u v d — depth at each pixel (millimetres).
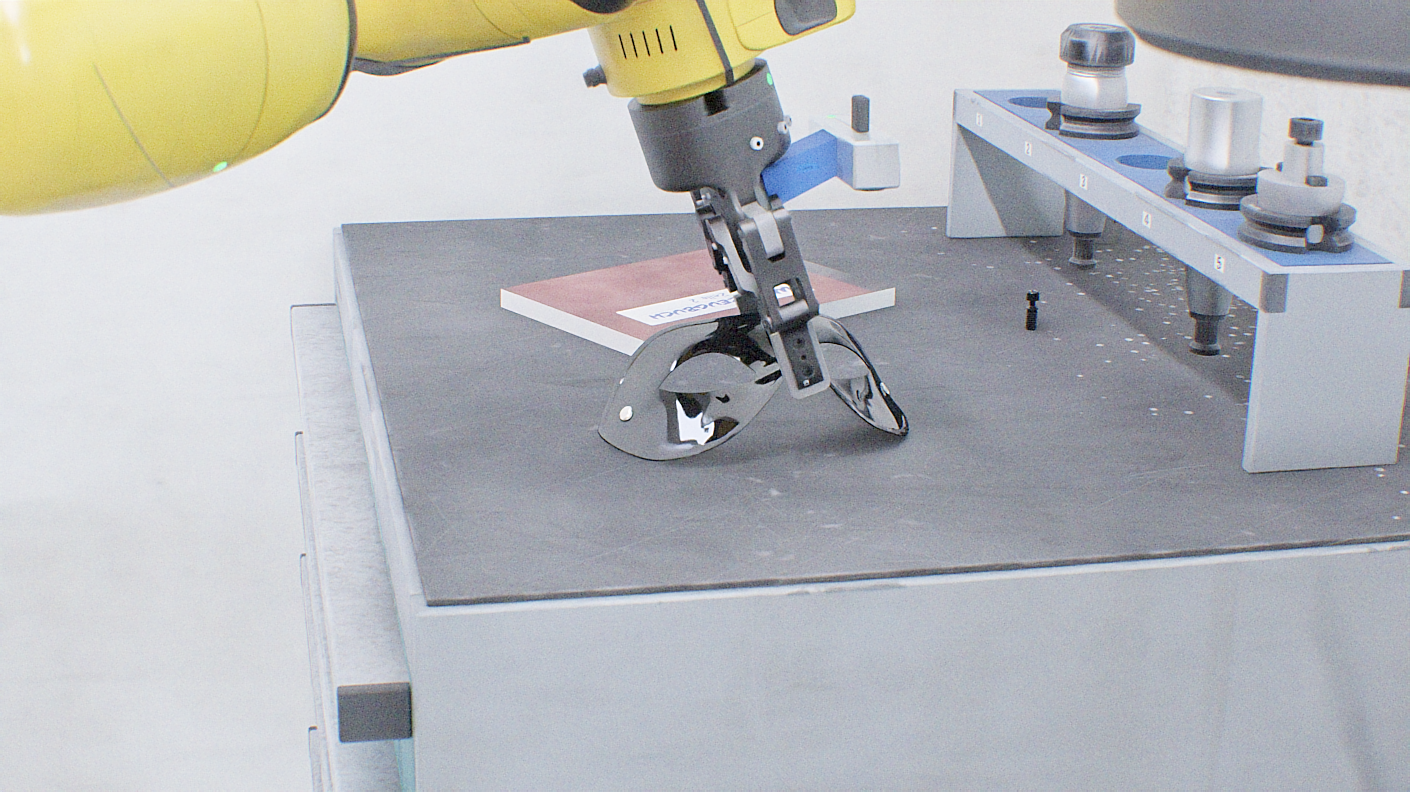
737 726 1008
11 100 696
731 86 1074
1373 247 1158
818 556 1020
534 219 1643
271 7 770
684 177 1090
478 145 1647
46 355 1629
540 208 1672
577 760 997
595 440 1170
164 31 728
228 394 1668
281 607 1731
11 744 1721
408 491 1091
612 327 1330
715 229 1109
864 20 1676
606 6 980
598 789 1004
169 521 1690
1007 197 1610
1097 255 1574
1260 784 1079
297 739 1769
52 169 713
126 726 1736
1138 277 1517
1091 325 1399
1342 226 1137
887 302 1430
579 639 978
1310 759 1081
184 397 1662
